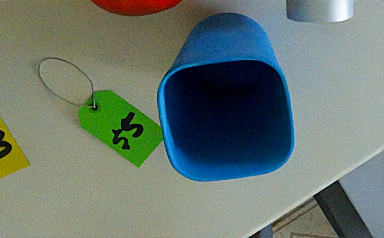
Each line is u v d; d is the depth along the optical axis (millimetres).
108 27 558
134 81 572
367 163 1221
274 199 609
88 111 577
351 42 572
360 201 1242
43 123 579
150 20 558
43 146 585
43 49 561
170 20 559
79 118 578
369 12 565
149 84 574
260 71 571
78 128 582
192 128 524
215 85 573
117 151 589
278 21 564
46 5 551
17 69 564
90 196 600
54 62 564
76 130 582
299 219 1533
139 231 612
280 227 1537
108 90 573
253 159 501
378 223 1256
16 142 582
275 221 1532
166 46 565
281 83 490
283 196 609
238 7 559
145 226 611
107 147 588
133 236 613
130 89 574
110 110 578
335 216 1364
